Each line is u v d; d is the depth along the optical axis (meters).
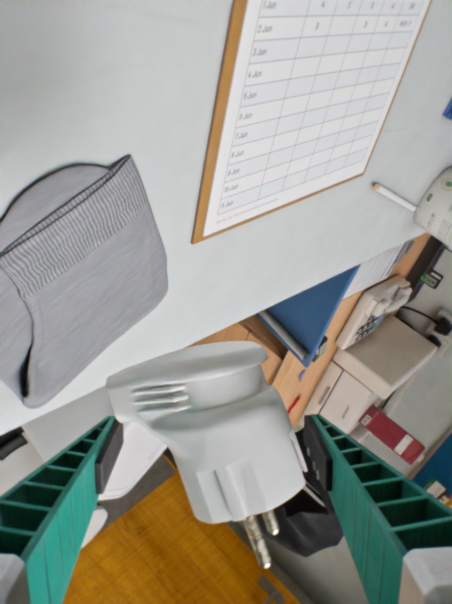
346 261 0.621
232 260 0.421
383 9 0.352
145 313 0.347
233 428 0.136
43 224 0.252
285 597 2.403
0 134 0.216
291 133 0.364
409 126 0.514
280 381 1.331
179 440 0.140
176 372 0.138
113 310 0.328
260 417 0.139
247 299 0.487
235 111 0.308
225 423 0.136
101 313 0.320
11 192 0.237
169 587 2.365
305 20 0.302
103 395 1.270
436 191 0.669
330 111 0.383
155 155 0.288
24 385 0.309
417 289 1.625
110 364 0.384
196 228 0.353
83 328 0.314
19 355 0.291
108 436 0.149
